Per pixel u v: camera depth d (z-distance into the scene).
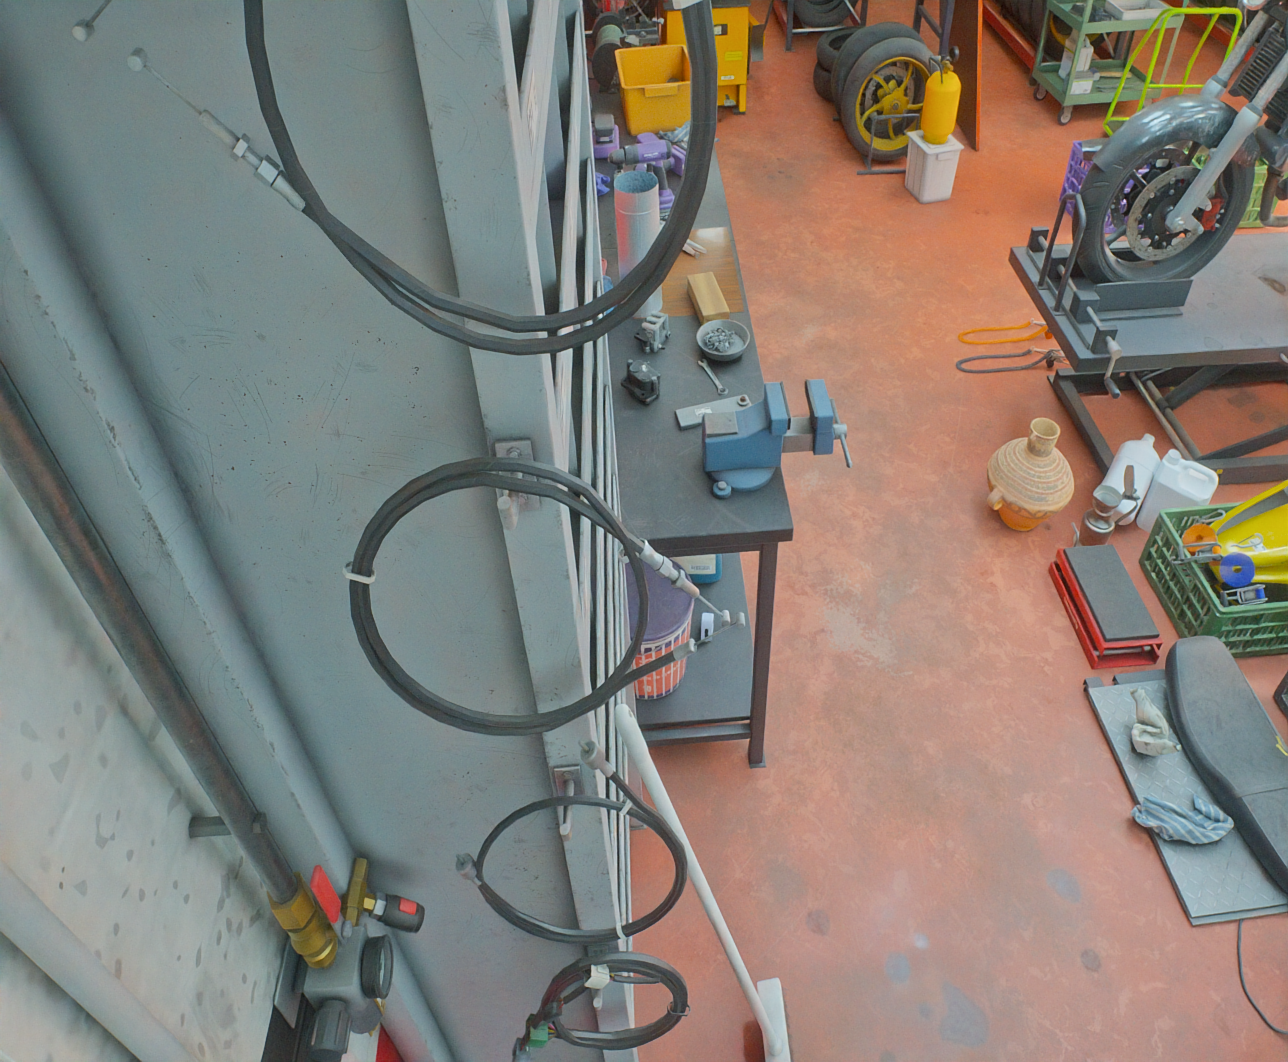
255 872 0.732
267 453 0.557
